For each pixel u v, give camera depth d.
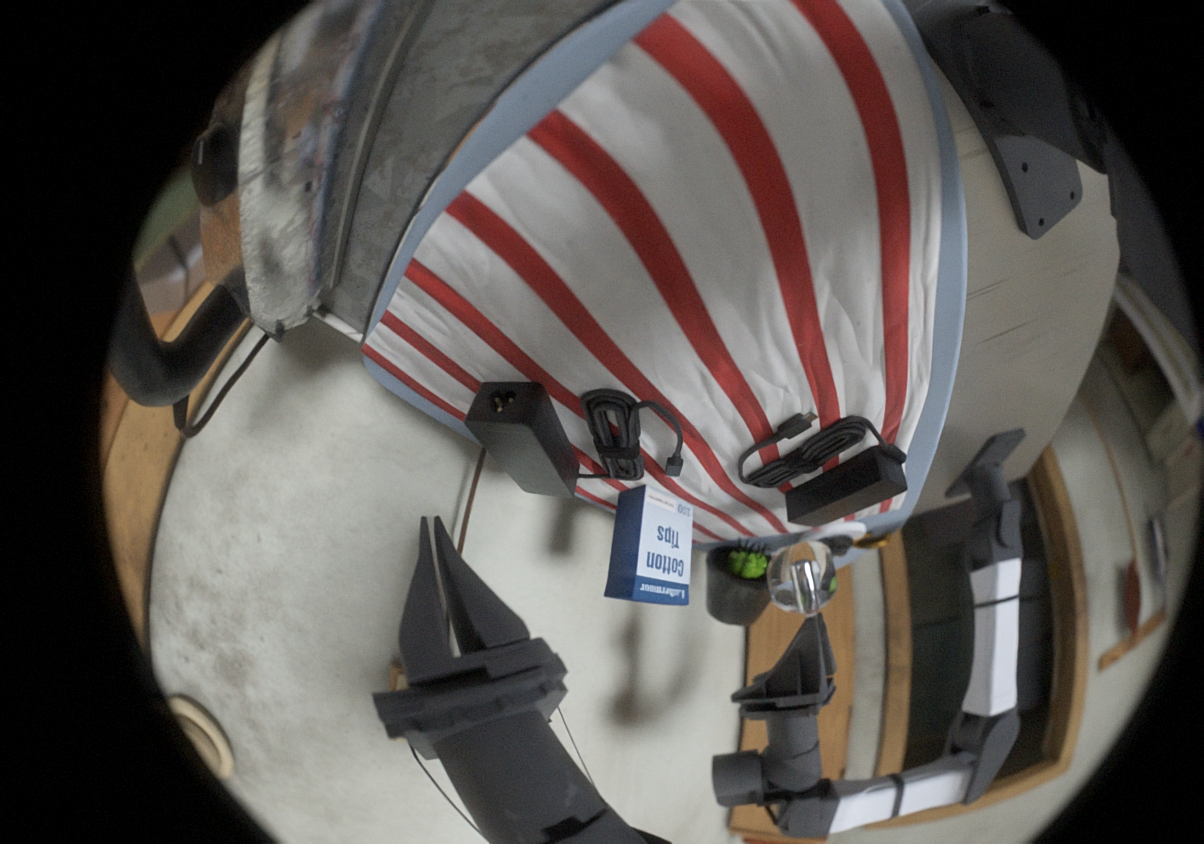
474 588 0.112
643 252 0.102
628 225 0.093
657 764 0.385
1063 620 0.358
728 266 0.104
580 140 0.066
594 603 0.421
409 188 0.078
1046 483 0.651
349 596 0.172
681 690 0.513
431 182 0.081
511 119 0.058
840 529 0.350
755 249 0.096
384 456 0.243
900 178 0.058
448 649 0.082
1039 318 0.104
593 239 0.098
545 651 0.103
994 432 0.229
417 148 0.064
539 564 0.368
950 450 0.271
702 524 0.374
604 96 0.054
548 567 0.378
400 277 0.106
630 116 0.060
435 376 0.167
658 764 0.387
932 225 0.068
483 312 0.127
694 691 0.545
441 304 0.121
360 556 0.195
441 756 0.061
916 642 2.101
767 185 0.075
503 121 0.058
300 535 0.148
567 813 0.053
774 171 0.071
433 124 0.057
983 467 0.272
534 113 0.057
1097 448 0.424
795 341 0.130
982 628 0.193
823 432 0.184
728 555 0.462
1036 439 0.222
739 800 0.176
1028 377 0.151
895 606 0.935
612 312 0.127
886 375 0.137
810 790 0.159
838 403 0.163
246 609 0.074
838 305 0.110
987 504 0.256
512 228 0.092
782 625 0.754
